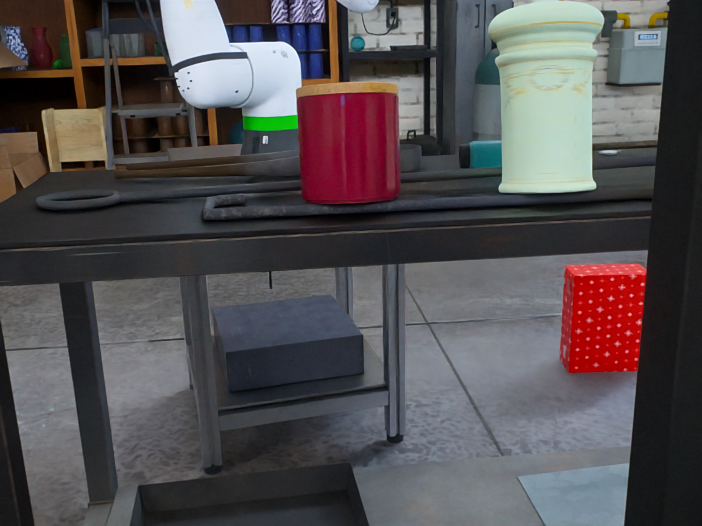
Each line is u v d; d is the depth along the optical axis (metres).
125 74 4.463
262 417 1.643
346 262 0.758
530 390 1.996
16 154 3.852
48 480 1.644
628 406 1.897
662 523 0.406
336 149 0.761
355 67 4.617
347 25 4.131
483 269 3.034
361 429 1.822
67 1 3.803
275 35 4.490
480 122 3.833
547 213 0.771
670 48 0.369
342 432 1.810
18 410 1.965
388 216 0.777
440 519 1.154
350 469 1.216
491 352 2.241
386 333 1.683
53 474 1.667
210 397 1.596
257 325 1.820
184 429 1.845
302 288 2.864
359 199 0.770
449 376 2.091
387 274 1.633
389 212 0.795
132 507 1.205
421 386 2.036
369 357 1.865
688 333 0.376
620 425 1.807
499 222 0.762
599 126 4.878
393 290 1.645
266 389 1.710
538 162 0.793
